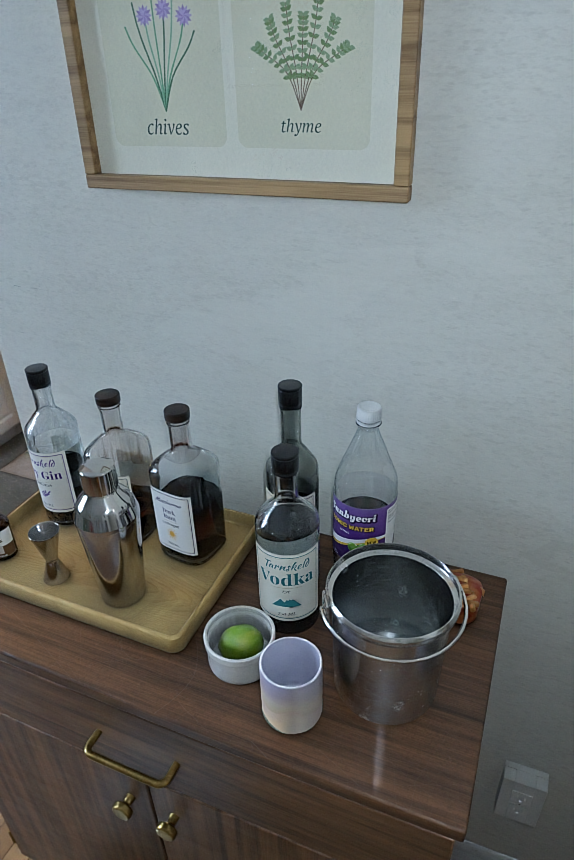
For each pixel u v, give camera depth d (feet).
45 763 3.133
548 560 2.891
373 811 2.160
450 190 2.283
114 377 3.405
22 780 3.393
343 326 2.721
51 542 2.877
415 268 2.474
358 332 2.707
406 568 2.474
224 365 3.075
